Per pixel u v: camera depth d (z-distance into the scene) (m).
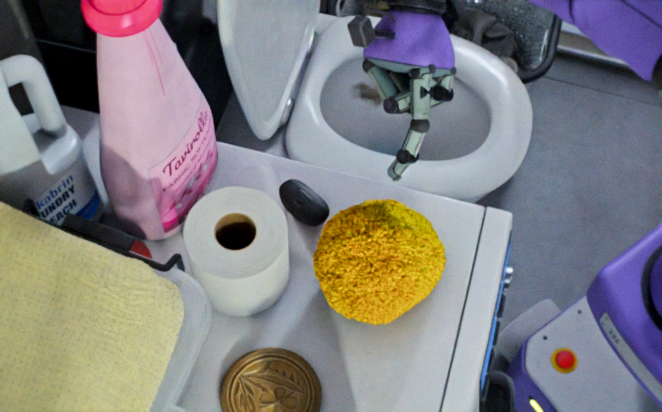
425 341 0.997
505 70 1.687
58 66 1.134
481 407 1.163
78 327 0.739
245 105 1.441
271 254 0.931
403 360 0.986
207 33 1.426
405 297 0.937
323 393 0.967
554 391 1.598
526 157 2.118
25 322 0.753
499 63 1.696
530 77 1.848
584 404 1.588
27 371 0.730
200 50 1.412
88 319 0.745
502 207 2.055
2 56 1.029
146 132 0.890
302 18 1.657
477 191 1.571
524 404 1.699
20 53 1.071
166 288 0.785
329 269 0.944
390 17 0.902
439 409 0.964
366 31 0.868
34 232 0.789
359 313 0.943
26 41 1.078
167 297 0.778
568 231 2.031
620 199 2.072
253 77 1.475
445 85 0.929
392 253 0.919
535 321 1.776
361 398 0.965
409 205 1.074
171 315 0.777
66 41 1.081
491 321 1.026
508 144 1.611
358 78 1.798
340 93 1.803
